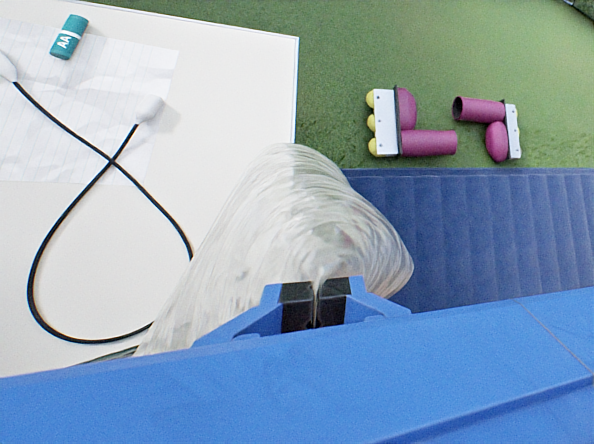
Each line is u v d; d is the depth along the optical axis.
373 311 0.112
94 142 0.381
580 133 1.765
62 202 0.358
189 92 0.435
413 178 1.238
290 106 0.489
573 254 1.511
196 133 0.428
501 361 0.083
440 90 1.414
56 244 0.349
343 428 0.061
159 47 0.431
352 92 1.230
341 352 0.079
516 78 1.640
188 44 0.447
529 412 0.072
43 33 0.382
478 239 1.301
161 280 0.380
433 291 1.169
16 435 0.053
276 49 0.498
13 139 0.352
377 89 1.221
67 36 0.380
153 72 0.421
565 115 1.743
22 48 0.371
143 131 0.403
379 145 1.173
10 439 0.053
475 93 1.498
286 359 0.075
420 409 0.067
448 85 1.439
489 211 1.357
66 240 0.353
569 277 1.468
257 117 0.465
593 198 1.656
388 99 1.230
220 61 0.460
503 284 1.307
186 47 0.445
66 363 0.333
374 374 0.074
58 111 0.373
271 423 0.060
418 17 1.450
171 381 0.066
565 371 0.082
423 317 0.096
